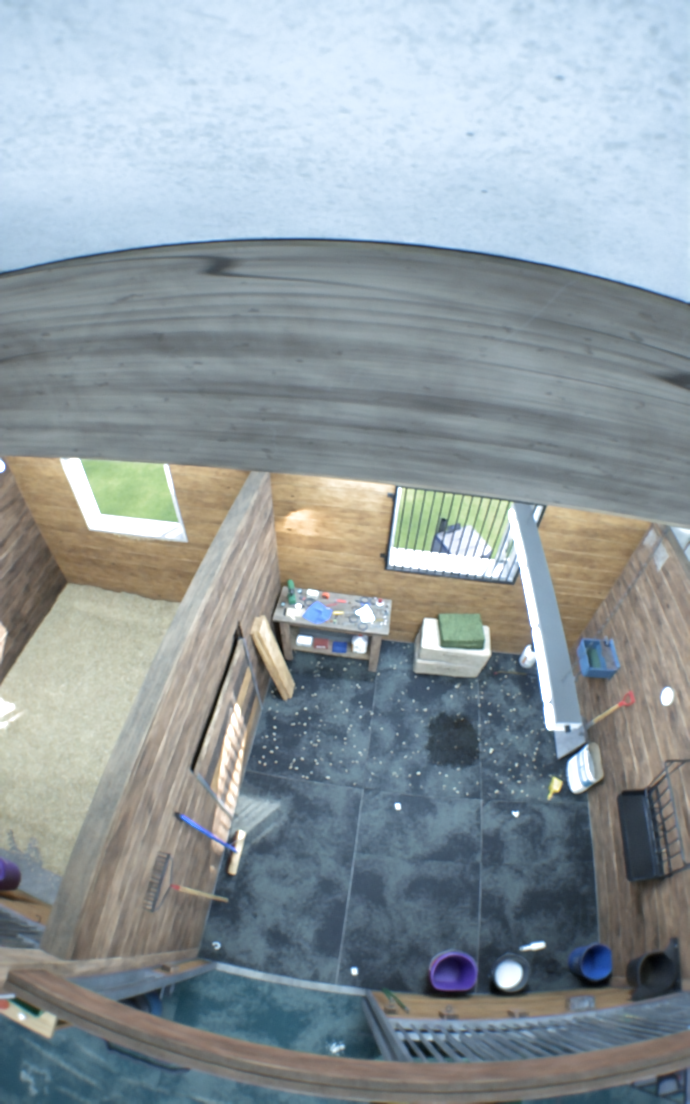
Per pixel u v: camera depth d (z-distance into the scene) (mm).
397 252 179
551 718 1367
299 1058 862
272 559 4237
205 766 2851
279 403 244
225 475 3806
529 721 4394
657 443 223
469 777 3949
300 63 52
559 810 3658
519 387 217
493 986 2508
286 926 2902
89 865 1457
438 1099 694
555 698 1390
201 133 79
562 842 3421
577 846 3378
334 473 273
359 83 59
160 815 2120
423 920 2967
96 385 246
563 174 85
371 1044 2188
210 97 62
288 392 238
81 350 229
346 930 2901
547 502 266
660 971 1846
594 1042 1088
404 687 4696
